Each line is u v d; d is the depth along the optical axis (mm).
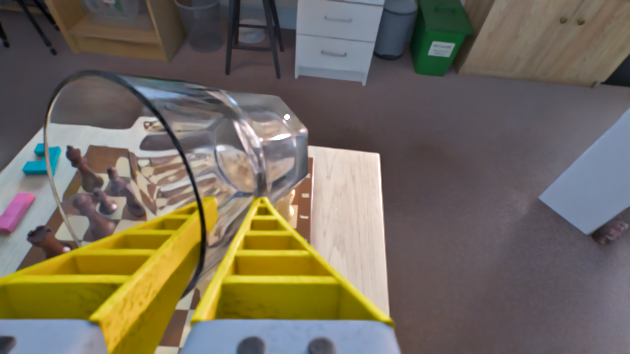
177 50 2108
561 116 1937
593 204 1346
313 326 57
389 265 1268
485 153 1698
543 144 1770
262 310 73
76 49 1988
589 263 1334
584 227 1412
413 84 2045
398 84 2035
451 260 1300
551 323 1172
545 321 1175
